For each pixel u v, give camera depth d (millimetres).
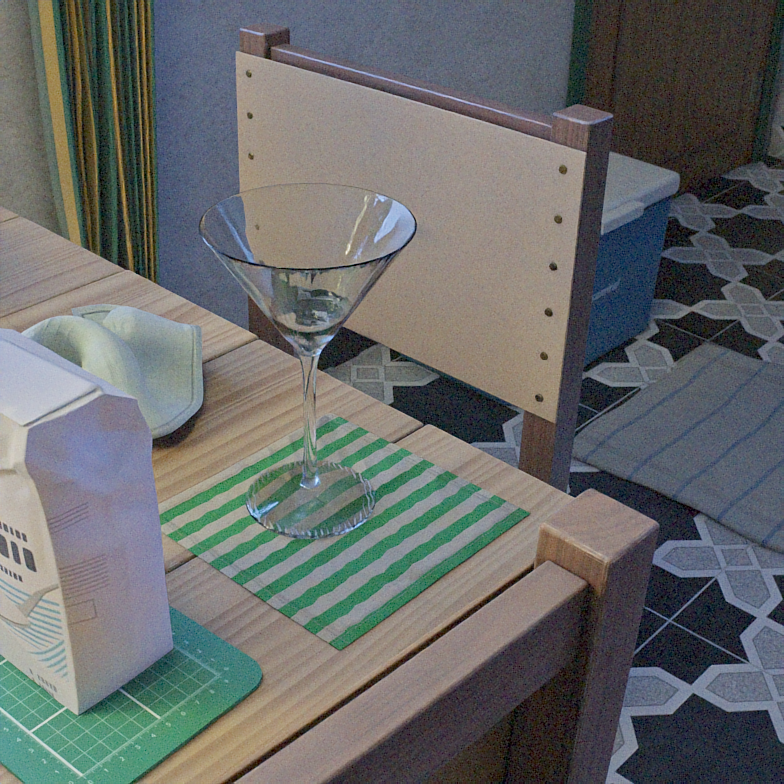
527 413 1111
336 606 648
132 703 577
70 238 1720
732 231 3010
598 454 2103
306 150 1170
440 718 433
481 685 447
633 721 1570
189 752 555
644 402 2256
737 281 2754
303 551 687
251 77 1183
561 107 2610
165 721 568
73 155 1603
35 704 573
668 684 1631
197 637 620
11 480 506
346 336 2345
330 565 677
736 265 2831
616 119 2792
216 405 823
